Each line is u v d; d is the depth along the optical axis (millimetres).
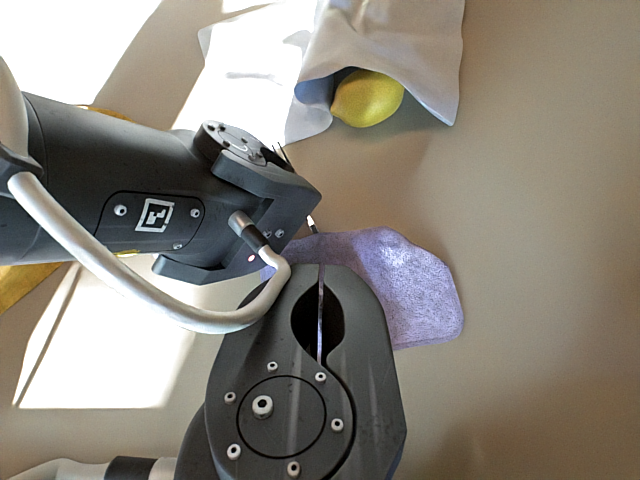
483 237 309
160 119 403
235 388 111
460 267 303
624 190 309
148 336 314
